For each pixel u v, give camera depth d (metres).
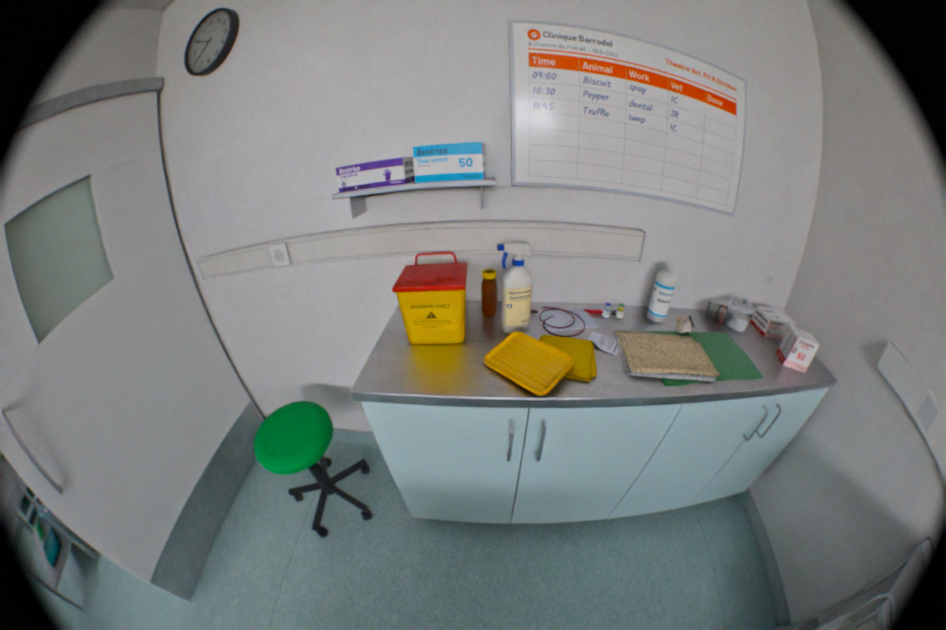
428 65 0.609
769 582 0.638
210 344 1.162
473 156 0.667
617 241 0.836
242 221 0.894
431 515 1.117
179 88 0.506
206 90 0.553
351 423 1.524
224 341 1.263
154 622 0.423
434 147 0.660
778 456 0.874
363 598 0.911
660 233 0.843
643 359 0.725
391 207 0.874
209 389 1.146
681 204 0.774
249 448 1.410
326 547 1.088
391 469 0.911
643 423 0.709
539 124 0.690
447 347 0.826
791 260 0.783
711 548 0.929
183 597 0.614
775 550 0.699
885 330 0.327
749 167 0.636
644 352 0.749
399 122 0.715
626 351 0.756
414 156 0.677
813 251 0.681
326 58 0.573
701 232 0.814
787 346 0.660
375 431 0.794
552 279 0.982
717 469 0.867
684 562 0.917
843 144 0.329
